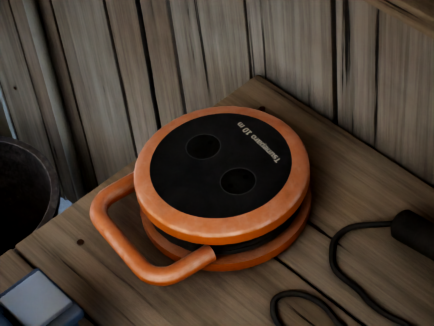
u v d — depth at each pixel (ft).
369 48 4.355
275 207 4.196
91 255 4.452
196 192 4.275
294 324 4.136
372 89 4.496
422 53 4.122
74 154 7.450
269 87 5.006
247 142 4.426
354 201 4.509
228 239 4.163
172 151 4.433
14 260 4.471
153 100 5.518
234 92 5.006
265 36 4.886
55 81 6.975
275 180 4.276
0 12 7.167
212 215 4.189
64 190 8.204
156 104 5.538
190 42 5.439
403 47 4.188
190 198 4.257
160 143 4.470
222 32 5.148
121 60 6.164
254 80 5.046
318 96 4.832
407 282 4.216
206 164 4.368
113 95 6.524
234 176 4.311
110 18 5.969
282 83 5.000
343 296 4.202
